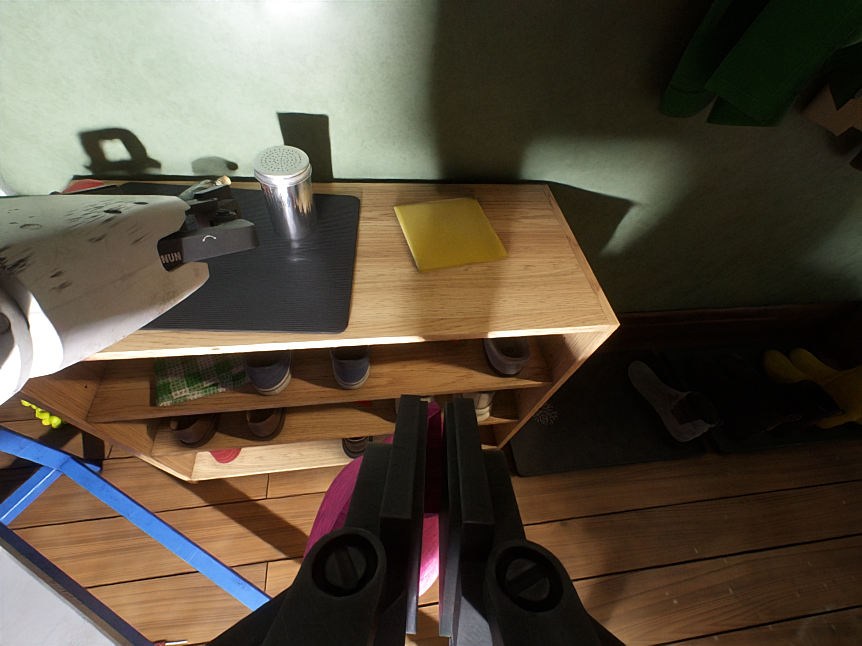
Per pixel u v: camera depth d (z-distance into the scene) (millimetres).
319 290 509
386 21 490
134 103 532
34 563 316
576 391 1196
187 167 619
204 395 615
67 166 593
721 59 515
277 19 474
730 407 1136
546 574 55
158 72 505
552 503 997
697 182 785
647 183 770
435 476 92
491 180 715
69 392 552
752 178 796
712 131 689
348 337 475
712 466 1101
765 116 465
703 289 1141
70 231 127
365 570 53
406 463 70
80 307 125
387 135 616
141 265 151
